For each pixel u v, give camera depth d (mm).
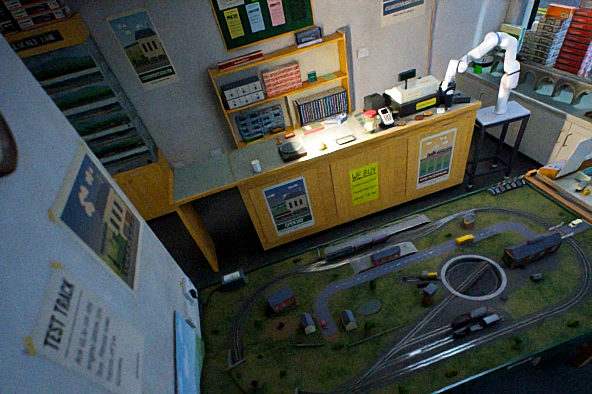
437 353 1524
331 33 3661
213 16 3253
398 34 3883
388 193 3321
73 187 1091
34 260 806
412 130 2890
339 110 4094
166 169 3931
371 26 3736
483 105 4036
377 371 1516
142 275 1361
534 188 2135
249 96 3664
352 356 1588
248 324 1818
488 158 3571
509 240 1894
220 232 3850
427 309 1687
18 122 947
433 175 3333
